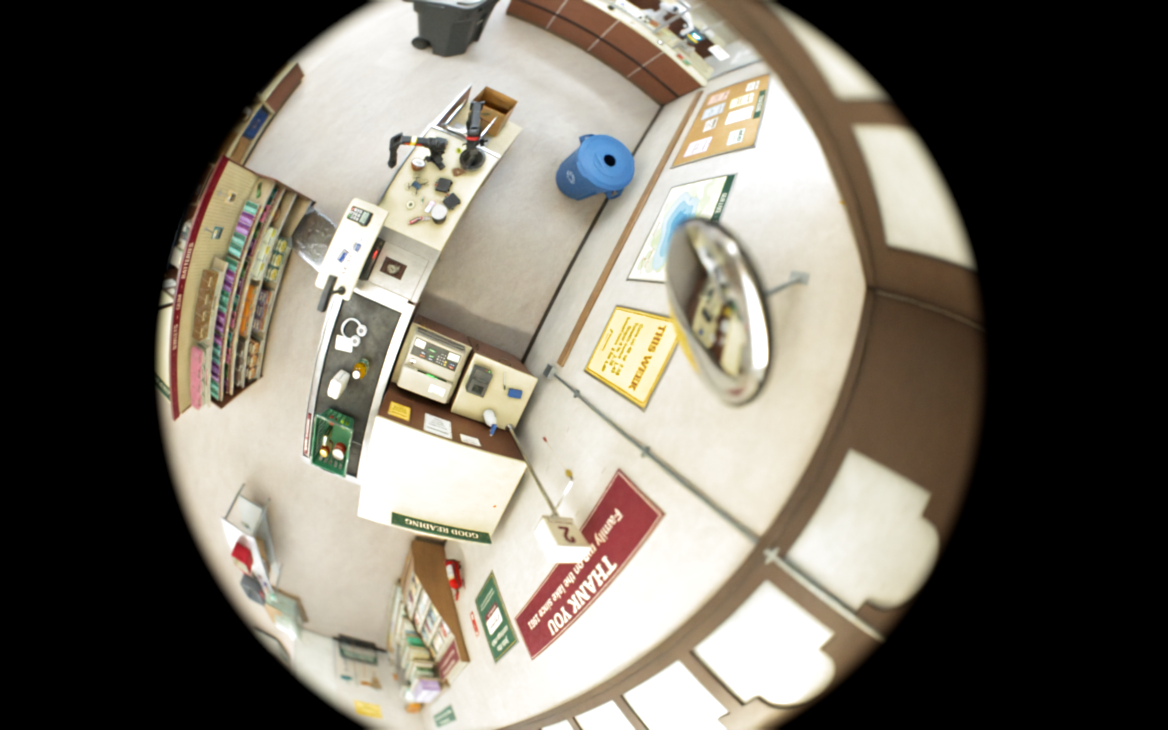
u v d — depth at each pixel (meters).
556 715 0.839
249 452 1.965
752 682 0.423
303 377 2.241
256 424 1.996
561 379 2.331
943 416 0.318
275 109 0.909
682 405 1.329
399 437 1.639
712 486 1.037
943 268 0.269
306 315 2.119
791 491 0.759
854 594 0.368
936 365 0.376
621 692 0.744
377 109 1.728
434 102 1.973
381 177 2.071
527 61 2.122
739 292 0.598
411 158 1.533
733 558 0.817
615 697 0.740
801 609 0.496
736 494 0.936
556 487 1.886
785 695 0.277
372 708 1.602
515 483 2.077
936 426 0.338
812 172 0.952
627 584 1.125
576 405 2.059
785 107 1.119
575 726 0.710
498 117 1.678
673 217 1.880
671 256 0.879
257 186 0.945
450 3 0.818
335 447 1.768
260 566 1.472
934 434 0.339
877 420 0.556
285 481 2.289
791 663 0.374
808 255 0.953
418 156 1.549
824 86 0.205
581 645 1.103
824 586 0.480
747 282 0.573
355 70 1.318
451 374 2.138
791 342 0.954
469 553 2.642
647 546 1.151
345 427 1.660
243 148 0.866
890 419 0.513
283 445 2.229
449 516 1.930
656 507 1.202
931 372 0.393
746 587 0.699
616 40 1.893
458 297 2.784
